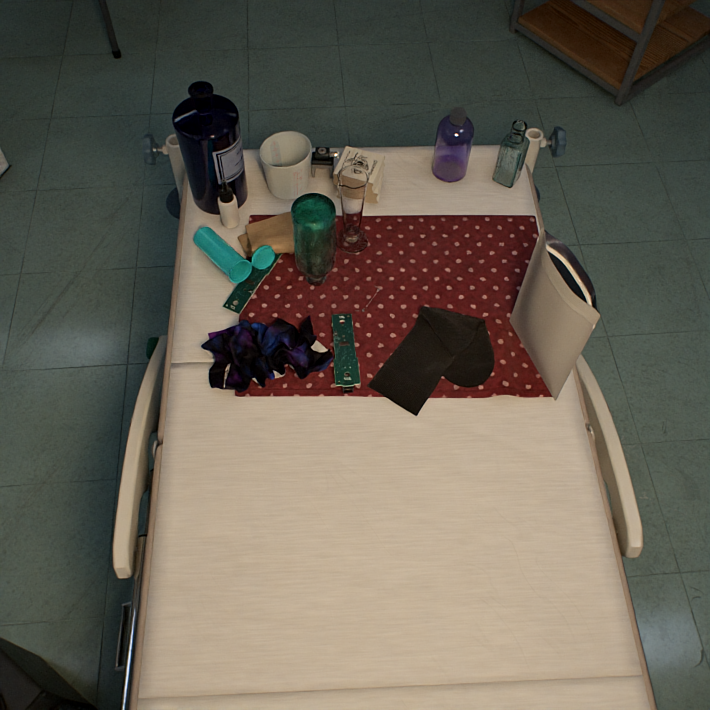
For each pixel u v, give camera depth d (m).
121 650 1.106
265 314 1.157
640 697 0.883
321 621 0.922
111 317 1.864
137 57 2.391
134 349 1.816
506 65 2.402
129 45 2.422
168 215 2.044
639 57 2.159
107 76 2.341
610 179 2.144
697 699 1.427
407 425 1.065
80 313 1.869
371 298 1.177
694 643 1.481
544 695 0.882
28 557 1.547
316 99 2.301
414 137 2.221
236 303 1.172
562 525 0.991
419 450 1.045
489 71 2.385
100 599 1.506
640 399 1.768
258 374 1.074
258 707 0.870
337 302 1.171
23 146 2.173
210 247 1.178
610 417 1.141
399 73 2.372
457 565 0.961
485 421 1.071
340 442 1.049
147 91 2.307
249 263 1.165
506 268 1.213
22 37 2.434
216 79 2.342
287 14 2.522
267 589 0.941
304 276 1.197
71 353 1.807
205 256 1.220
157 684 0.881
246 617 0.923
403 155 1.348
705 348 1.847
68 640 1.463
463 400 1.088
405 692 0.881
